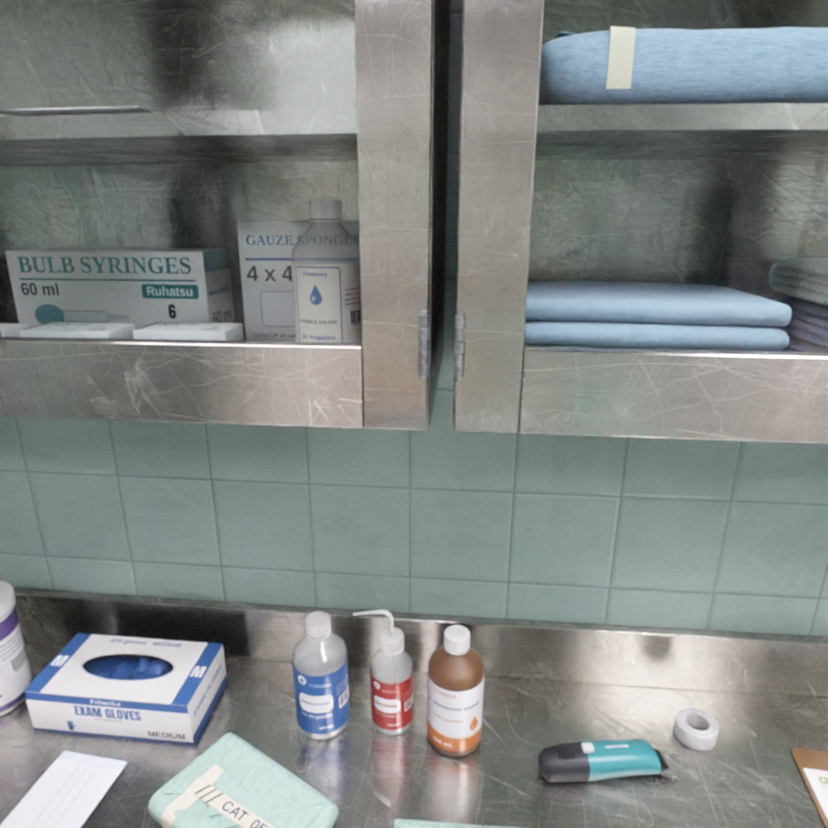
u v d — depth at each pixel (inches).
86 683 33.40
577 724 34.19
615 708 35.30
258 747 32.69
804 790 30.06
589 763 30.08
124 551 38.43
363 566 37.04
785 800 29.55
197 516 37.07
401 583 37.15
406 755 32.22
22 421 36.19
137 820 28.62
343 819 28.74
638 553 34.96
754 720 34.36
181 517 37.21
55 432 36.20
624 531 34.61
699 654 35.79
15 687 34.92
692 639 35.52
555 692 36.52
